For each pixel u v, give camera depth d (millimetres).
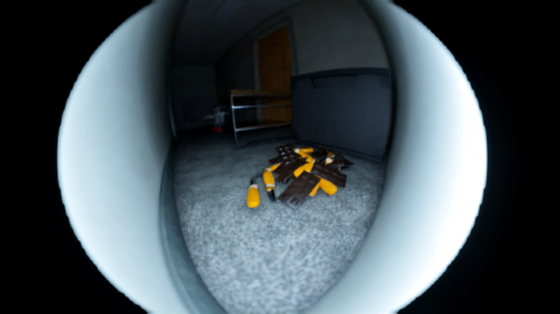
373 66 633
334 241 188
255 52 1627
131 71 90
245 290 99
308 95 691
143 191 140
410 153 125
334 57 855
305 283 110
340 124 617
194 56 2018
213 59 2522
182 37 1021
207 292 75
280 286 108
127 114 119
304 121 791
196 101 1830
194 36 1145
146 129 243
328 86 596
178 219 238
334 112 615
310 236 211
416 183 75
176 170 532
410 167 111
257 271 139
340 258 146
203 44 1571
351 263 123
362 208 261
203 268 130
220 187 400
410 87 113
